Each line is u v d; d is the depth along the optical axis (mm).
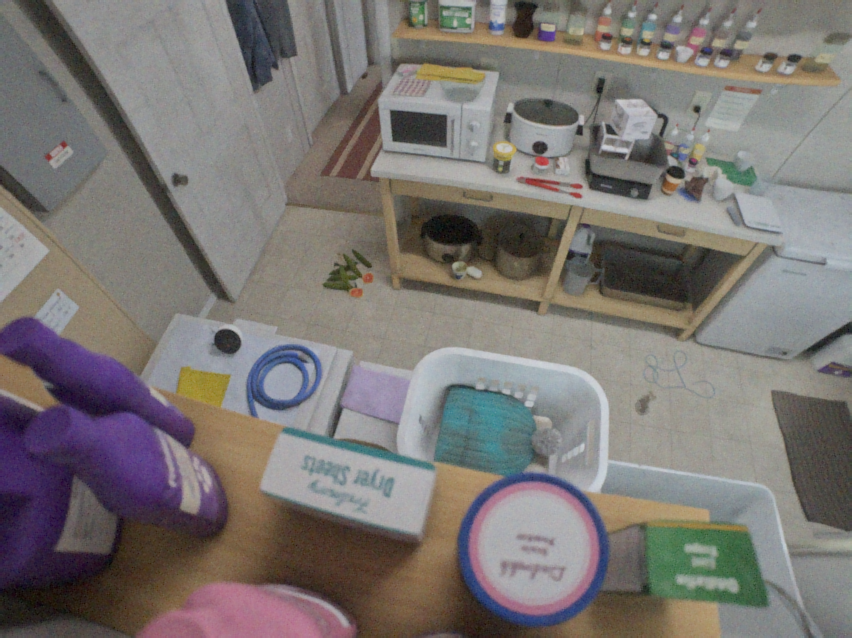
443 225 2511
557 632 390
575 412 1041
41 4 1284
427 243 2435
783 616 958
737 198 1669
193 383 1235
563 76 1819
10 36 1153
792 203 1750
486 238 2587
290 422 1166
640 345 2329
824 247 1593
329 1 3201
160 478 339
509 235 2326
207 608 217
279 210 2927
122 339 1268
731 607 1108
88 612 406
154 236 1981
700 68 1465
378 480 397
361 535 453
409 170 1814
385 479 398
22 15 1244
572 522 333
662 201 1685
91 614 405
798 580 1066
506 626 396
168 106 1693
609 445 2025
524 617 295
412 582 424
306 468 404
